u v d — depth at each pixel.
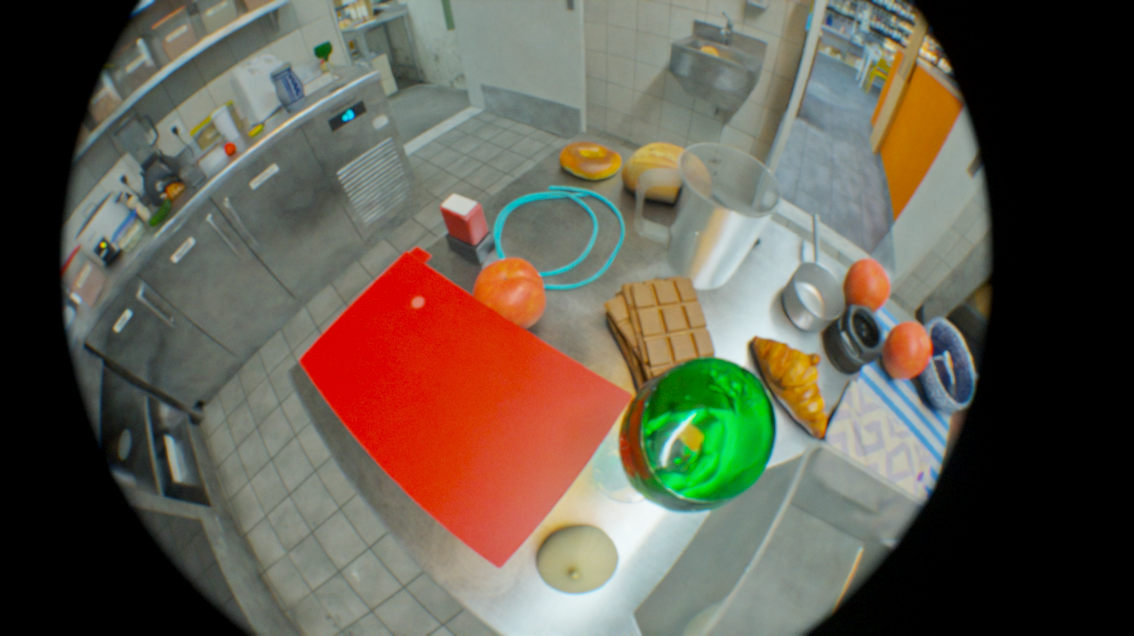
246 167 0.956
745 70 1.055
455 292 0.321
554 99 2.074
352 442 0.326
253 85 0.976
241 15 0.948
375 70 1.186
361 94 1.208
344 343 0.295
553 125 2.247
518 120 2.446
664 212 0.504
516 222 0.518
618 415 0.236
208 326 1.040
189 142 1.069
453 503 0.203
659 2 1.345
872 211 1.607
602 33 1.725
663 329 0.333
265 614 0.484
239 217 0.979
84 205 0.626
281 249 1.244
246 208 1.028
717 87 1.211
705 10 1.211
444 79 3.116
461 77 2.922
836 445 0.237
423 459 0.225
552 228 0.503
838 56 4.010
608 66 1.877
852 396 0.268
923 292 1.005
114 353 0.625
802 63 0.840
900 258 0.955
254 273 1.170
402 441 0.235
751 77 1.058
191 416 1.065
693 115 1.707
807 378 0.266
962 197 0.512
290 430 1.148
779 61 1.120
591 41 1.819
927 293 0.981
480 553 0.177
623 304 0.369
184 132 1.020
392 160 1.515
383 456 0.226
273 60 1.174
